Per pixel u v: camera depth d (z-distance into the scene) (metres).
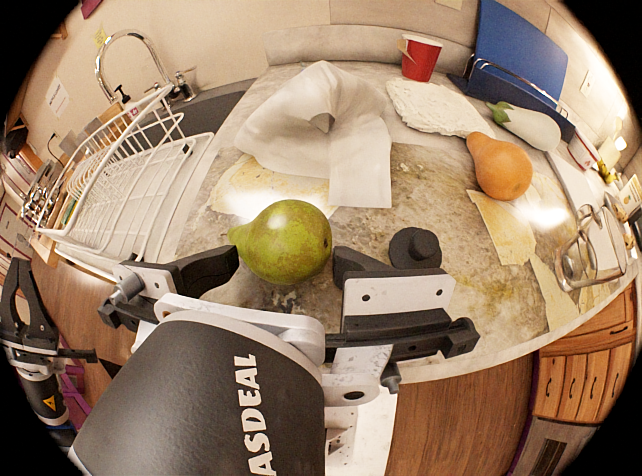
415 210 0.174
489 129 0.220
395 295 0.065
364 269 0.098
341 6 0.250
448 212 0.171
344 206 0.180
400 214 0.173
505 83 0.227
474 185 0.184
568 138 0.239
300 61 0.366
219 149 0.236
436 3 0.189
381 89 0.290
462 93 0.301
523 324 0.115
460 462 0.462
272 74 0.360
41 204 0.183
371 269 0.096
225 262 0.121
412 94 0.251
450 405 0.688
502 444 0.428
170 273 0.067
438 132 0.219
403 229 0.153
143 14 0.146
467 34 0.235
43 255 0.207
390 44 0.320
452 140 0.221
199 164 0.229
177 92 0.396
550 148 0.183
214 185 0.206
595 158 0.144
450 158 0.204
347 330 0.059
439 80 0.328
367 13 0.260
